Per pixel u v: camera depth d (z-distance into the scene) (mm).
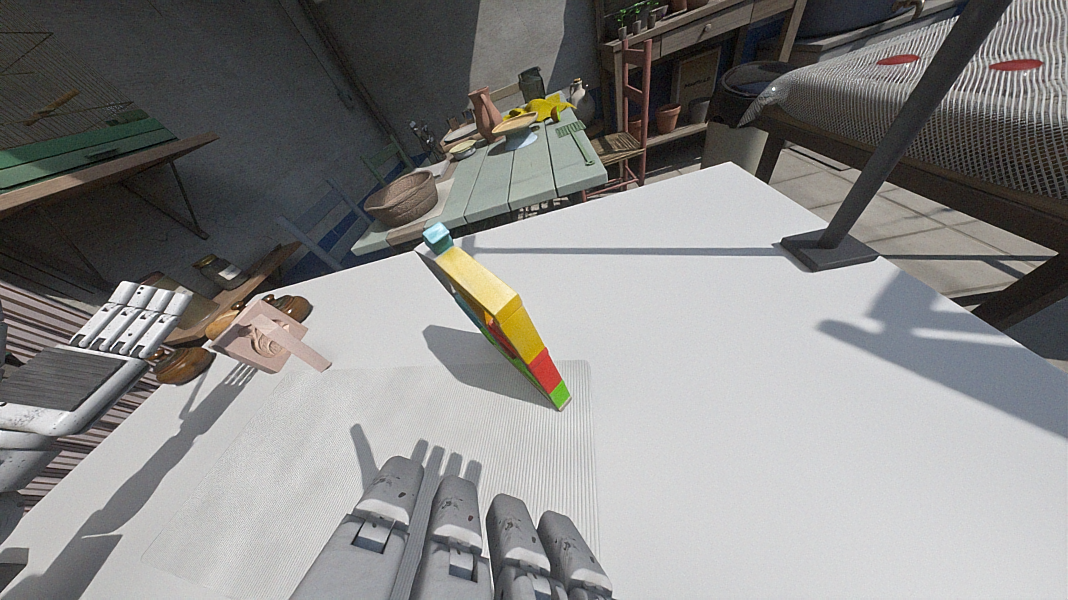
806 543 172
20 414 256
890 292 260
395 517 61
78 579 317
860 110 384
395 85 1851
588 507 215
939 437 186
